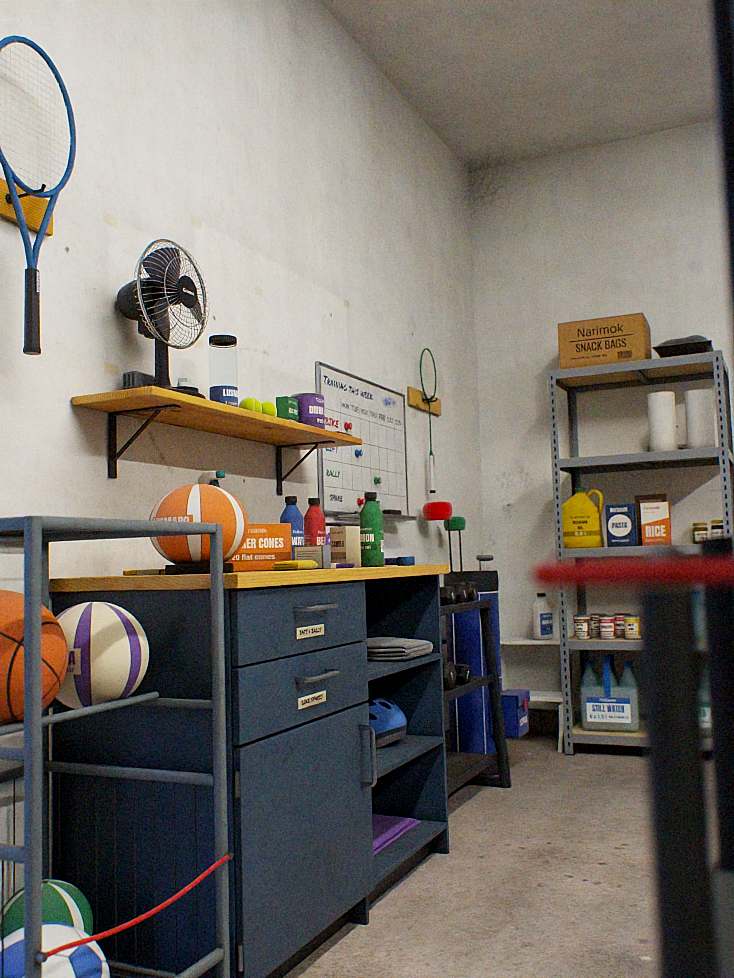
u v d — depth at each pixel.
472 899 2.455
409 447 4.007
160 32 2.535
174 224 2.539
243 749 1.818
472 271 4.992
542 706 4.700
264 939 1.844
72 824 1.968
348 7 3.517
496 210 4.972
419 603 2.926
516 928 2.254
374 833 2.713
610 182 4.717
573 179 4.801
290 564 2.156
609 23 3.676
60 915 1.732
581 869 2.663
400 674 2.939
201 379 2.610
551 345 4.796
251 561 2.315
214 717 1.773
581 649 4.198
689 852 0.362
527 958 2.084
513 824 3.132
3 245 1.972
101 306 2.245
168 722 1.879
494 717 3.667
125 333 2.320
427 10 3.551
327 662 2.161
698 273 4.505
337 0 3.471
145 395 2.033
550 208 4.844
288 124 3.179
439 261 4.514
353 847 2.223
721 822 0.616
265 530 2.334
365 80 3.817
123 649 1.714
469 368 4.839
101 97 2.293
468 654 3.889
